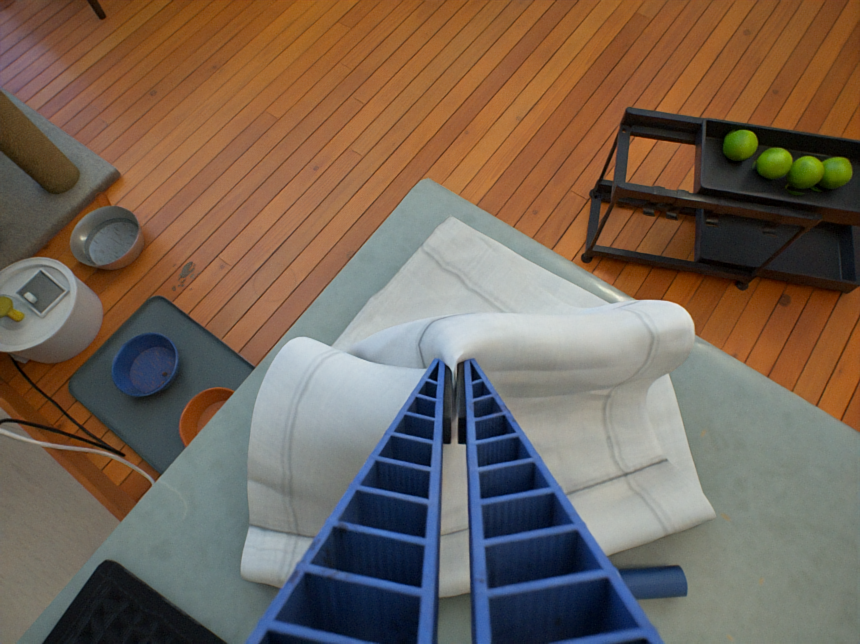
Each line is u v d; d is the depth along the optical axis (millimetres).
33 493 789
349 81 1404
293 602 72
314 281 1190
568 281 236
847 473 207
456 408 148
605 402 209
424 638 64
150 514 210
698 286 1160
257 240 1234
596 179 1267
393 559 82
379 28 1473
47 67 1460
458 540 197
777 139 976
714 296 1147
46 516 754
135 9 1533
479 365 158
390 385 159
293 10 1510
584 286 239
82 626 193
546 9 1480
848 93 1341
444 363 150
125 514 930
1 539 626
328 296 242
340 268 1200
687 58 1399
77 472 956
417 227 254
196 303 1179
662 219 1221
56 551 689
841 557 196
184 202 1279
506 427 119
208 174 1307
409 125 1344
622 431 213
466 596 196
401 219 256
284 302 1173
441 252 227
